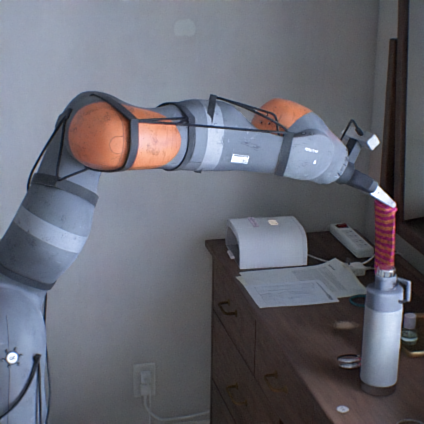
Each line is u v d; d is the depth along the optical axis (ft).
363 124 10.069
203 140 6.136
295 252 9.175
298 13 9.552
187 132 6.061
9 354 5.884
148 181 9.707
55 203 5.950
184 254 10.034
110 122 5.766
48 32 9.045
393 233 7.245
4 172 9.340
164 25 9.278
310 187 10.141
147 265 9.974
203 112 6.171
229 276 8.994
